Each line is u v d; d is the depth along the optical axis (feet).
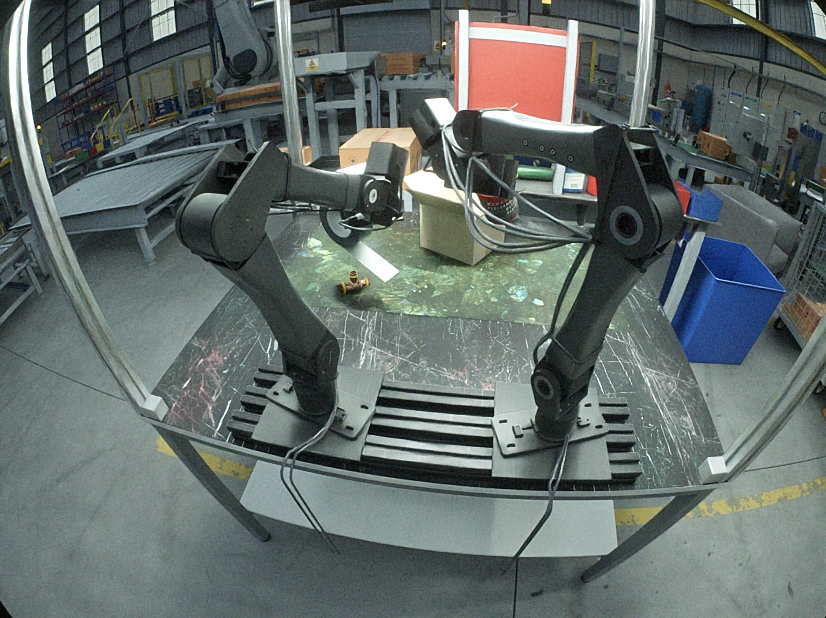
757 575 2.627
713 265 6.077
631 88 22.405
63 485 3.731
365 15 35.577
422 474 1.873
